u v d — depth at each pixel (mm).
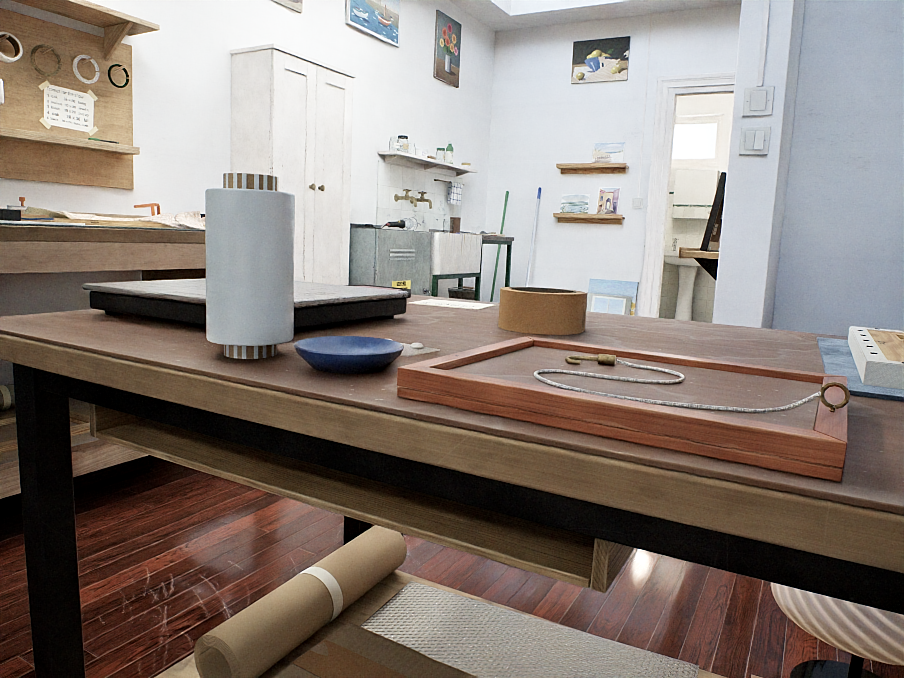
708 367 508
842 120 2445
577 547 507
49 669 728
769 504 303
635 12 4935
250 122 3175
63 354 571
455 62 5022
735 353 685
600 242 5333
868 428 406
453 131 5153
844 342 783
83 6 2352
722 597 1639
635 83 5062
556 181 5458
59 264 1770
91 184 2635
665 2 4694
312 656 648
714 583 1708
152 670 1267
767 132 1995
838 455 304
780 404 398
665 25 4907
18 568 1612
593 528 394
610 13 4987
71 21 2500
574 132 5339
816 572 336
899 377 513
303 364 528
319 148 3408
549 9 4952
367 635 689
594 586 457
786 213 2574
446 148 4973
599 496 343
